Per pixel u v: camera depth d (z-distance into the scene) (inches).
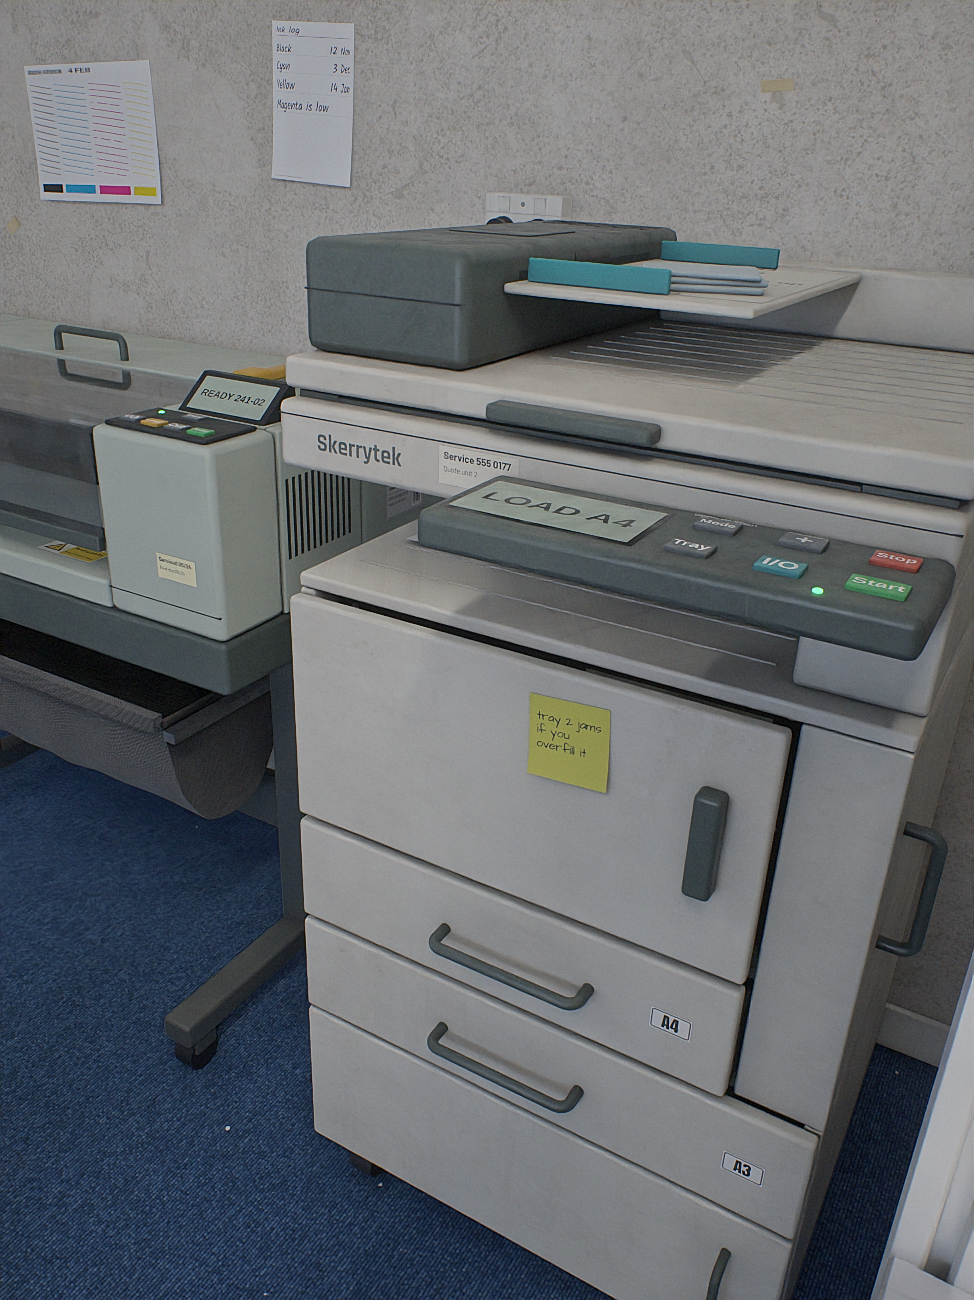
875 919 33.50
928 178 47.18
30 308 79.48
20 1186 53.41
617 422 30.78
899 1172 55.94
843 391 34.53
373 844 43.27
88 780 87.24
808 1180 37.79
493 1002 42.75
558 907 39.01
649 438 30.26
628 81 52.15
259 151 64.37
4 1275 49.22
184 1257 50.32
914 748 30.84
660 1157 40.93
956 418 31.39
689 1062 38.45
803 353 41.13
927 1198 12.32
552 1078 42.44
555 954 39.93
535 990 39.24
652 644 35.81
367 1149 50.79
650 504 30.94
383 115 59.40
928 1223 12.44
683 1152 40.21
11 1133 56.22
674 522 29.49
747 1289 41.08
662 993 37.94
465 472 34.31
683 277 34.76
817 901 34.27
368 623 38.79
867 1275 50.69
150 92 66.86
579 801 36.75
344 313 36.41
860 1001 37.00
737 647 35.83
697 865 34.13
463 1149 47.01
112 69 67.72
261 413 48.82
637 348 40.84
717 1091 38.26
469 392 33.65
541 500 30.83
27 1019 63.49
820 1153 38.53
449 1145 47.42
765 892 36.93
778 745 32.11
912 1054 63.08
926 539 27.81
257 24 61.38
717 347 41.43
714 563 26.61
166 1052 61.57
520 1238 47.20
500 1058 43.60
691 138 51.61
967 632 38.76
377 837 42.63
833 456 28.64
